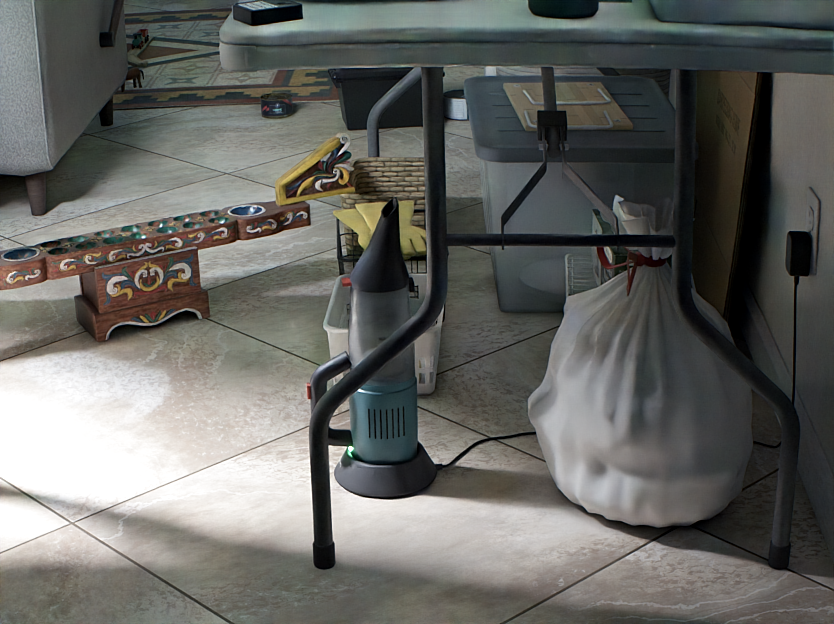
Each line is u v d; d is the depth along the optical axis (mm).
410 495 2320
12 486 2416
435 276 1936
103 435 2553
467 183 3631
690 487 2104
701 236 2895
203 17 5589
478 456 2416
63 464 2471
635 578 2086
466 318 2901
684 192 1849
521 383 2640
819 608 1995
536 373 2673
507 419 2523
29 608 2106
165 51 5092
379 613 2049
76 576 2172
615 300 2112
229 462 2443
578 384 2128
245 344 2846
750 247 2741
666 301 2072
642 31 1624
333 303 2667
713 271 2762
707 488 2105
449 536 2210
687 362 2055
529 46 1646
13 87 3399
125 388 2708
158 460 2463
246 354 2806
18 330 2977
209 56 4976
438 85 1820
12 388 2740
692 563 2111
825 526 2141
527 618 2018
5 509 2353
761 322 2631
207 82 4647
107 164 3937
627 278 2119
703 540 2162
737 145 2587
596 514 2242
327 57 1675
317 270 3161
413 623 2024
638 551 2146
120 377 2751
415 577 2121
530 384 2635
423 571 2133
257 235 2955
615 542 2171
